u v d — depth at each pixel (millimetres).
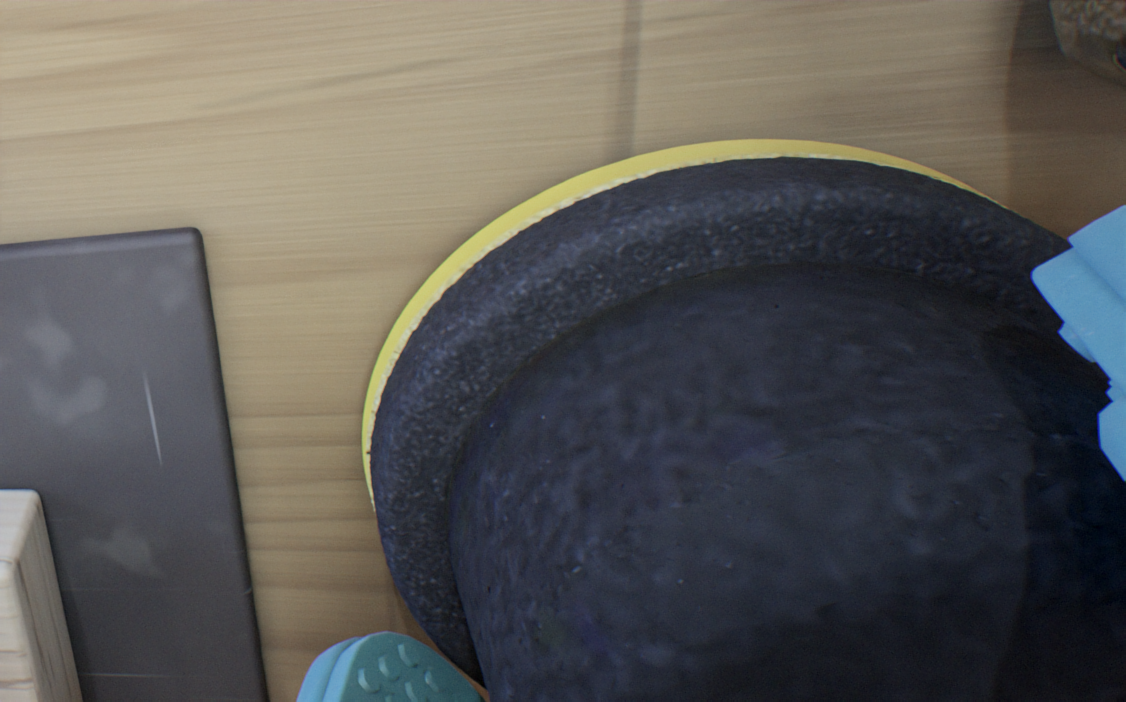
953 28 99
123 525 143
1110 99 99
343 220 122
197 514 139
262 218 124
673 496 78
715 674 74
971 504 68
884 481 71
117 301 129
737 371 83
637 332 95
